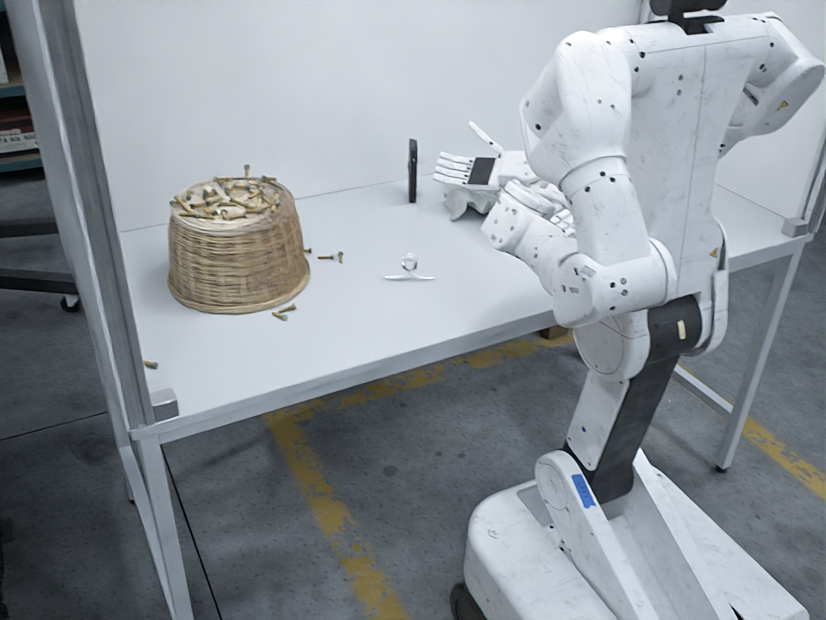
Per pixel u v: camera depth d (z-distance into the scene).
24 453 2.351
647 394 1.430
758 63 1.186
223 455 2.369
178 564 1.470
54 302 3.050
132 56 1.655
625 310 1.016
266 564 2.037
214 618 1.898
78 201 1.042
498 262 1.763
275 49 1.794
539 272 1.176
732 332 3.014
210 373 1.393
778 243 1.885
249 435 2.447
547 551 1.623
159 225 1.866
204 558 2.047
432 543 2.111
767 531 2.181
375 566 2.042
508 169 1.772
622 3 2.200
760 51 1.176
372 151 2.049
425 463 2.366
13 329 2.889
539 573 1.576
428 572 2.031
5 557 2.030
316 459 2.367
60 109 0.977
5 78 3.705
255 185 1.652
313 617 1.909
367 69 1.928
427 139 2.112
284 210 1.554
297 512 2.189
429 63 2.002
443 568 2.043
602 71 1.015
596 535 1.506
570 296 1.037
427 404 2.599
